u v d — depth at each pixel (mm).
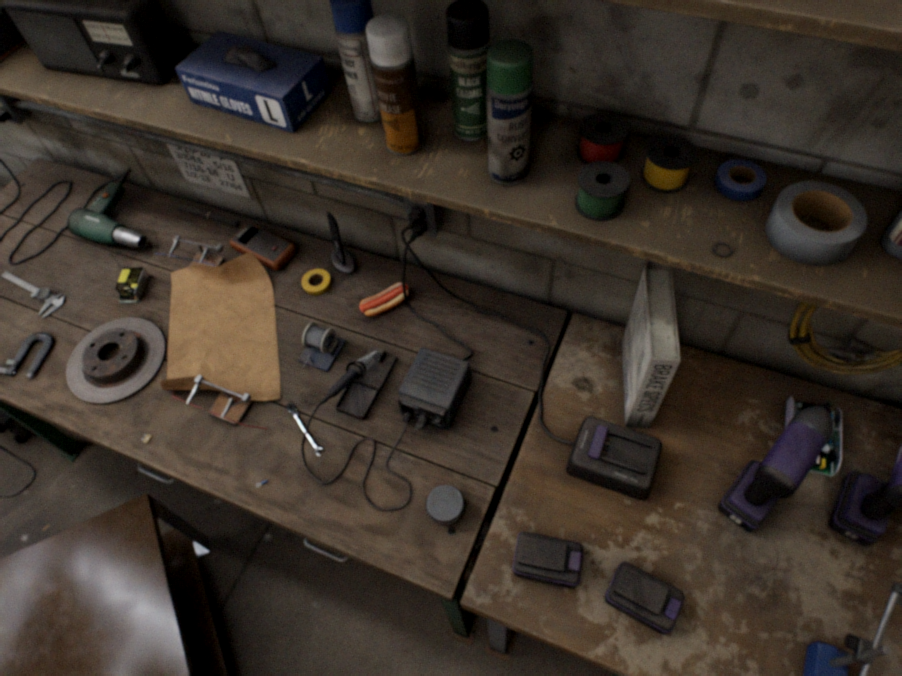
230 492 1304
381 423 1367
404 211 1475
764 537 1182
